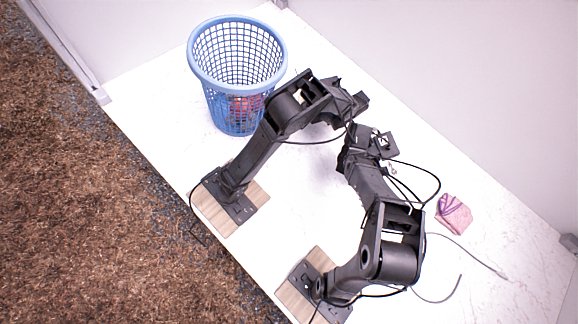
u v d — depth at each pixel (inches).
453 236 35.12
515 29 27.79
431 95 39.00
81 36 29.36
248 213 30.75
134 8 31.41
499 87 32.14
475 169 40.29
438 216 35.33
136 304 50.89
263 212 32.16
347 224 33.33
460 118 38.04
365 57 43.00
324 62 44.09
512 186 38.85
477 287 32.84
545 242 37.12
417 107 41.92
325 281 24.80
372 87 43.61
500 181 39.71
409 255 15.88
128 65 36.31
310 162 36.02
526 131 33.03
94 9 28.39
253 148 24.07
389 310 30.03
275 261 30.11
